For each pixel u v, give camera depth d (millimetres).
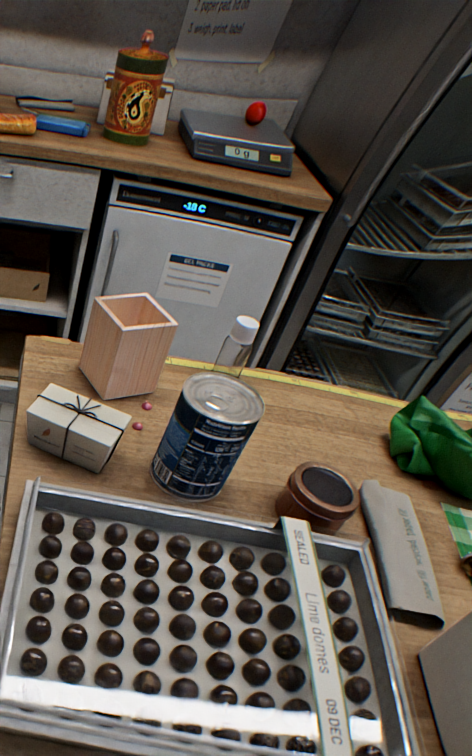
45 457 668
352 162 1461
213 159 1524
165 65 1427
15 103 1760
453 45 1301
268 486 673
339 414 786
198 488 627
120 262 1713
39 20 1701
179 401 591
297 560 532
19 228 2199
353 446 742
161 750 428
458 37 1296
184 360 825
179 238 1634
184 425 586
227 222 1578
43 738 454
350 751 416
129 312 741
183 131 1658
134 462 677
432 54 1328
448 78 1288
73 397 661
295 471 617
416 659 537
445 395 2042
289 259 1676
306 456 716
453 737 465
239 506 646
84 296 1941
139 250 1677
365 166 1408
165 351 718
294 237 1581
